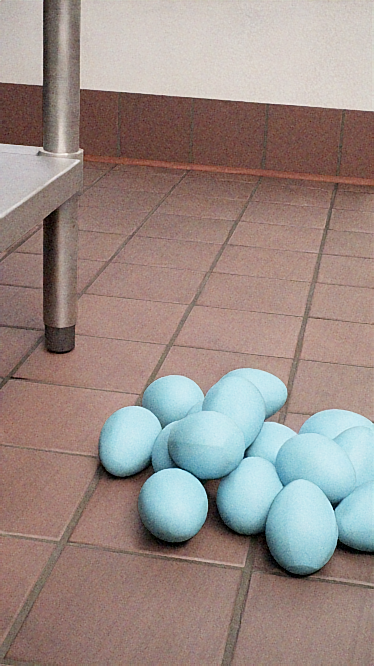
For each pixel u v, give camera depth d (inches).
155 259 66.01
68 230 48.68
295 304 59.38
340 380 49.58
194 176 88.37
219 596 33.12
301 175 89.35
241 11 85.76
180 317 56.49
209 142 89.79
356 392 48.39
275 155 89.20
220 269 64.75
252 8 85.53
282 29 85.68
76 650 30.35
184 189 83.87
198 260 66.25
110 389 47.41
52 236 48.72
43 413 44.71
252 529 35.74
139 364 50.19
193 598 32.95
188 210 77.76
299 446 36.11
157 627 31.51
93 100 90.31
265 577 34.23
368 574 34.67
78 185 47.12
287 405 46.84
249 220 75.94
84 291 59.85
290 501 34.18
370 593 33.69
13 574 33.69
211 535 36.41
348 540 35.08
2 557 34.55
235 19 86.05
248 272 64.47
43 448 41.83
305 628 31.83
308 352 52.71
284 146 88.80
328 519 33.99
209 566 34.64
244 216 76.93
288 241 71.34
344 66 85.81
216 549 35.61
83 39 88.75
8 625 31.27
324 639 31.39
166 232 71.92
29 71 90.47
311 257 68.10
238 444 35.66
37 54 89.86
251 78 87.42
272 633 31.53
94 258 65.57
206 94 88.51
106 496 38.53
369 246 71.17
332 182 88.74
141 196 81.02
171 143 90.40
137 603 32.57
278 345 53.39
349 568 34.94
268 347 53.07
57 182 43.87
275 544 33.93
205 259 66.53
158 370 49.79
